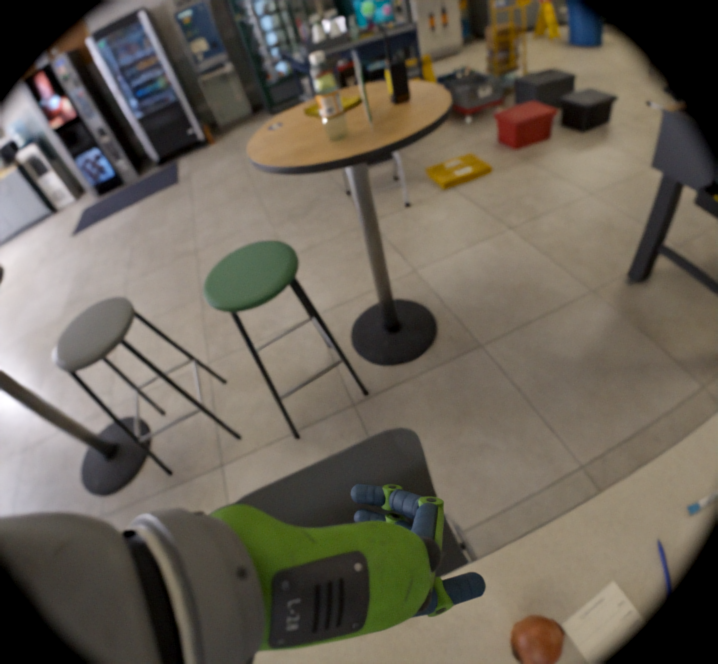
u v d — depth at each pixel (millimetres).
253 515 135
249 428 1701
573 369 1482
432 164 2891
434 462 1390
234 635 94
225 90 4770
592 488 1179
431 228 2340
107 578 84
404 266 2166
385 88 1187
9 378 1278
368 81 2970
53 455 1895
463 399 1527
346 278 2229
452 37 4767
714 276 1562
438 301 1919
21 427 2118
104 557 87
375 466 699
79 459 1830
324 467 653
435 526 188
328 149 938
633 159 2333
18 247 4526
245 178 3663
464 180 2588
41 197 4717
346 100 1158
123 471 1688
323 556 135
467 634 483
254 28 4436
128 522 1528
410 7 4450
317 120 1122
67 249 3826
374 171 3049
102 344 1141
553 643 396
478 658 459
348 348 1864
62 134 4064
